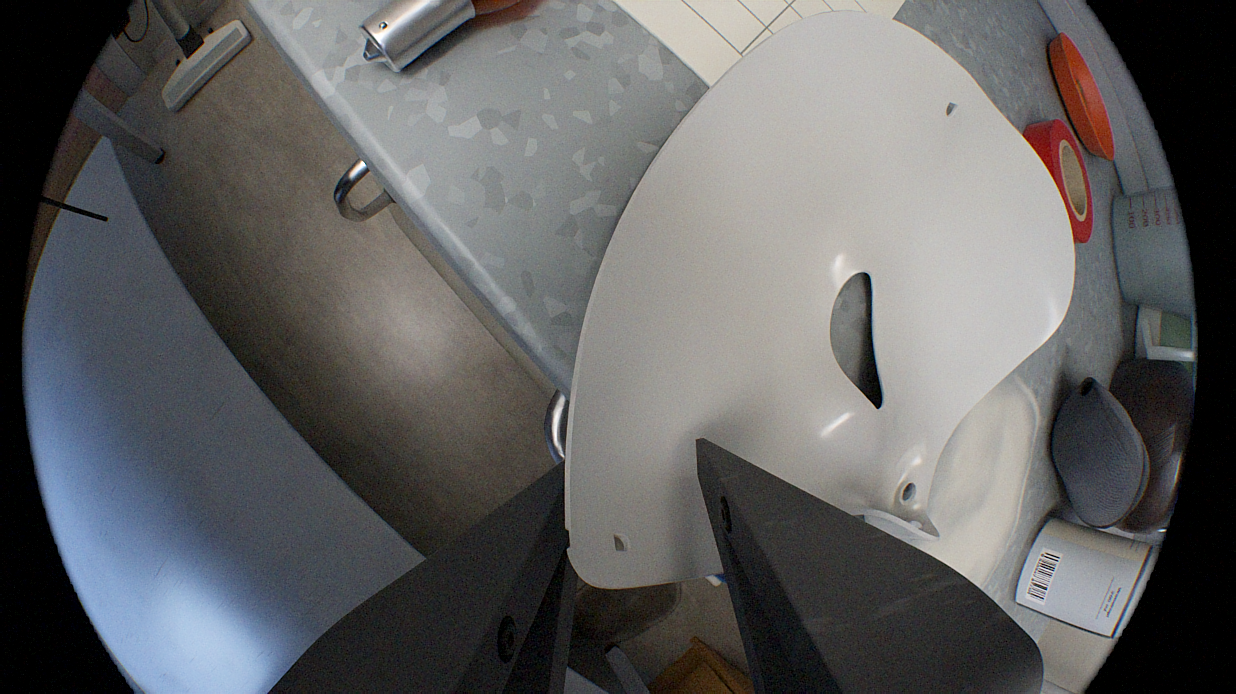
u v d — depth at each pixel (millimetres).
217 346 581
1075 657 535
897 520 123
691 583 1069
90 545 478
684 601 1067
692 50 125
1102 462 146
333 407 842
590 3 117
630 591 1026
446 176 111
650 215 110
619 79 121
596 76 119
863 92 114
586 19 117
